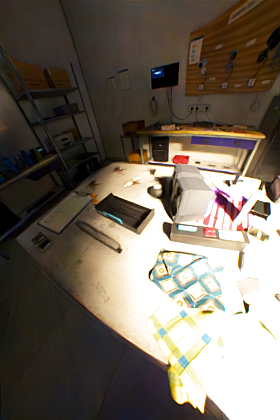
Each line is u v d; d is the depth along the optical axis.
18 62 1.085
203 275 0.323
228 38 1.094
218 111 1.587
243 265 0.321
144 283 0.344
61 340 0.744
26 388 0.604
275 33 0.951
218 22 1.068
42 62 1.434
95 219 0.566
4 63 1.093
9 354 0.705
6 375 0.648
